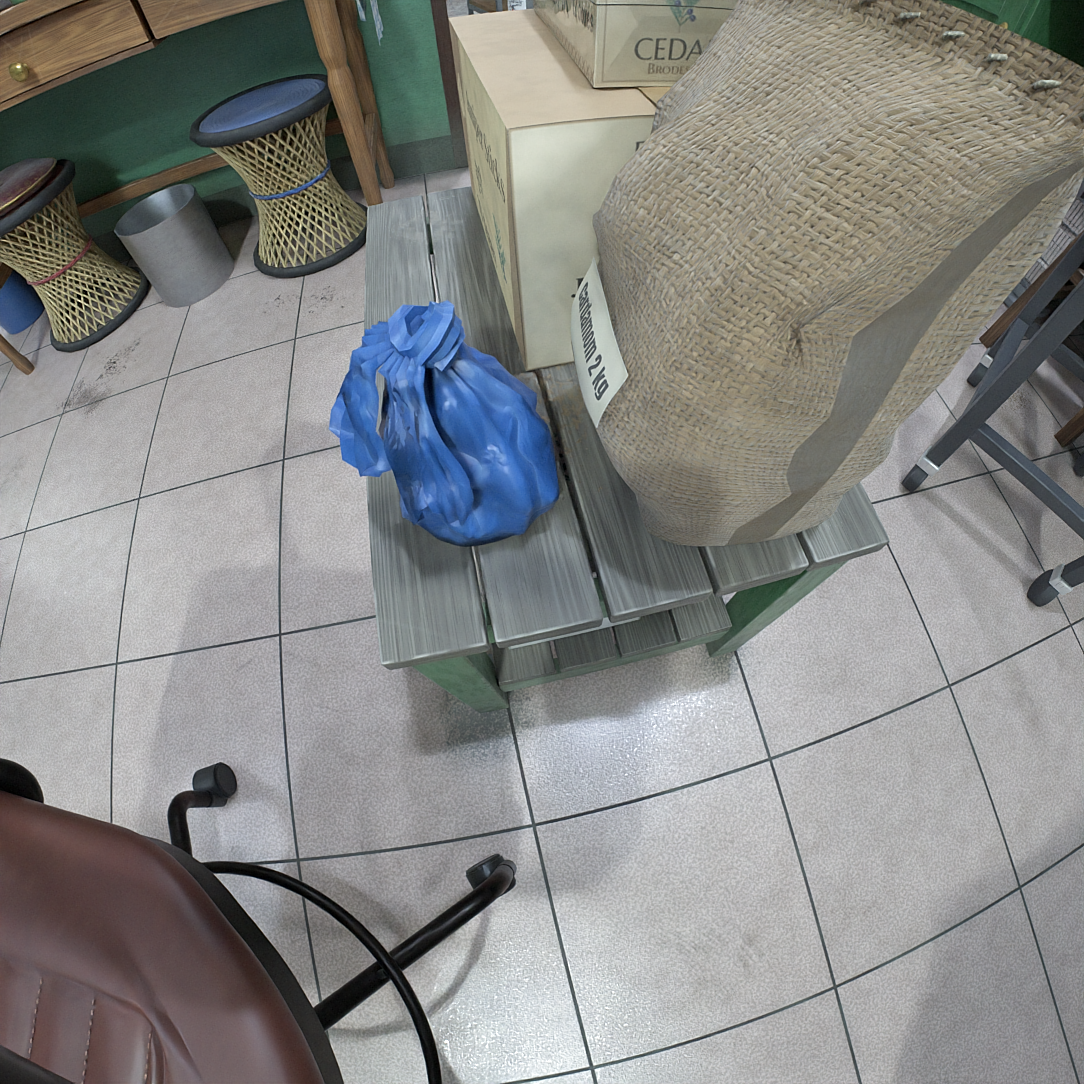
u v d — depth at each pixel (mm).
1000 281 147
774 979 516
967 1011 463
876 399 201
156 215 1062
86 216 1090
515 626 346
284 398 967
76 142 949
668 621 611
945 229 131
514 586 359
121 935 195
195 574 793
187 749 658
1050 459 881
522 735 680
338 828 618
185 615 758
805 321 172
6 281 1053
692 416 232
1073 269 659
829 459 238
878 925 536
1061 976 464
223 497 863
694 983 521
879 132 133
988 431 661
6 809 228
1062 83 95
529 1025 501
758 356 197
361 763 660
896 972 503
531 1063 477
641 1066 472
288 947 538
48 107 849
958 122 119
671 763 658
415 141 1287
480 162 411
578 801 638
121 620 752
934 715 665
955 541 799
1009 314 945
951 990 480
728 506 285
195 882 233
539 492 334
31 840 217
